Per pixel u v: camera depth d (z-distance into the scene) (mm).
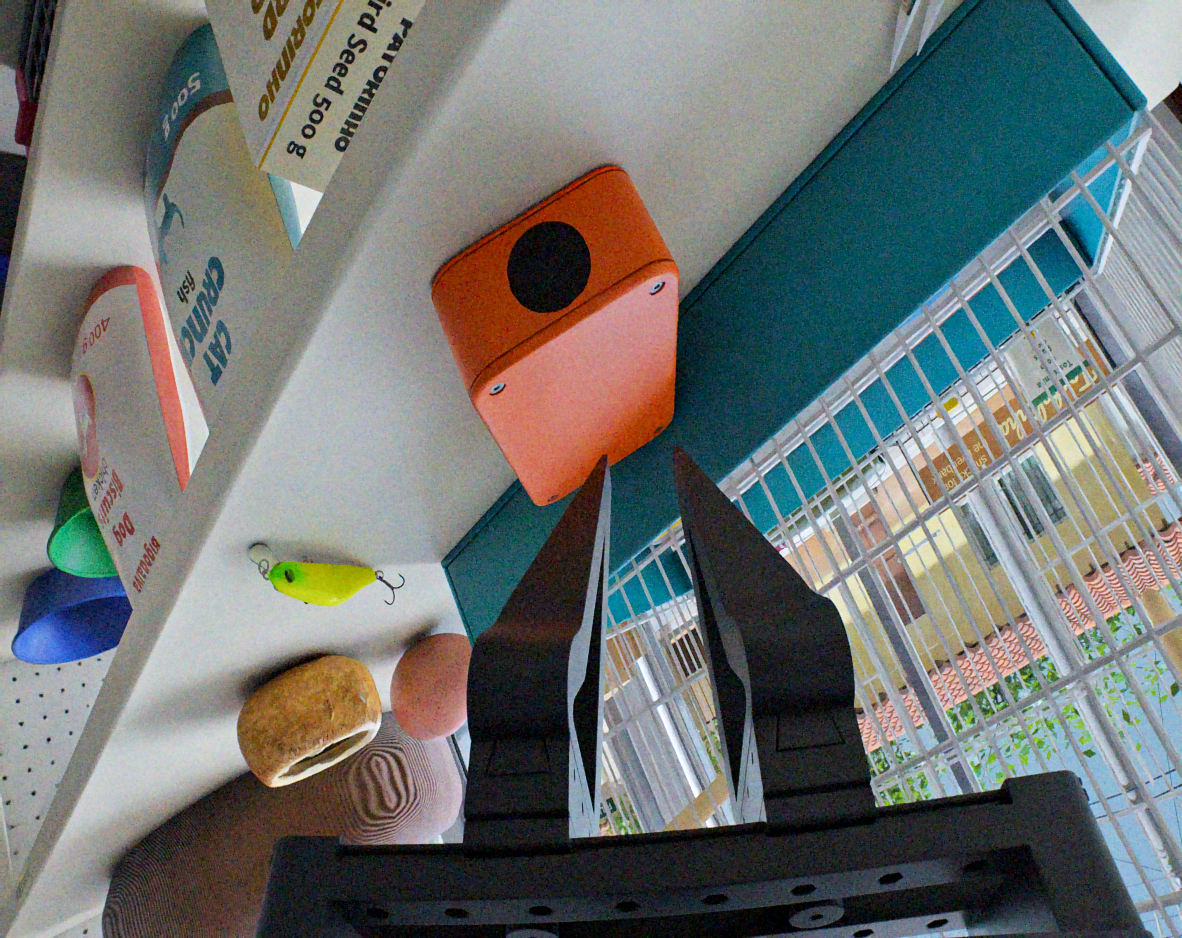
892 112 220
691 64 169
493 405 184
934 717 1759
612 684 549
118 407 429
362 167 157
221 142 343
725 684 157
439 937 126
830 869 103
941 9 202
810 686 117
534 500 264
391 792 563
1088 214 301
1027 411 200
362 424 223
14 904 531
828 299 237
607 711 307
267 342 188
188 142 349
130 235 448
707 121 191
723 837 111
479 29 132
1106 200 258
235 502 217
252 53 274
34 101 606
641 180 198
